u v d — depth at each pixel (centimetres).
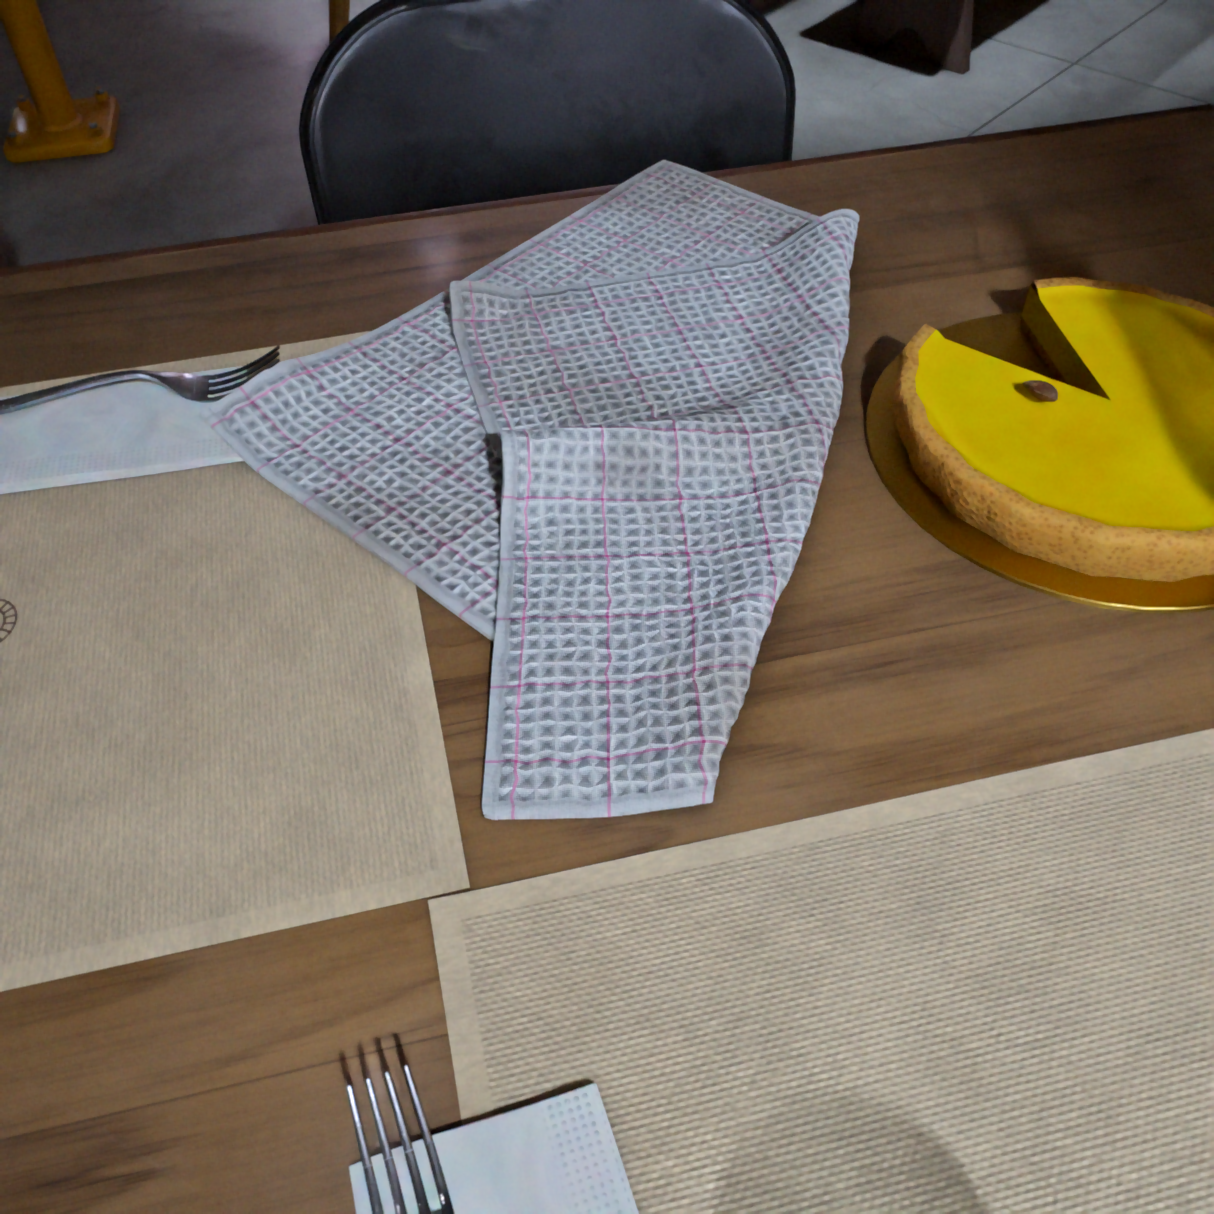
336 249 73.8
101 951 41.8
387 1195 35.9
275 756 47.4
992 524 53.7
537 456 55.5
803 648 50.8
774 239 73.0
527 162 100.9
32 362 66.2
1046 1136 36.9
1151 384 58.3
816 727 47.9
